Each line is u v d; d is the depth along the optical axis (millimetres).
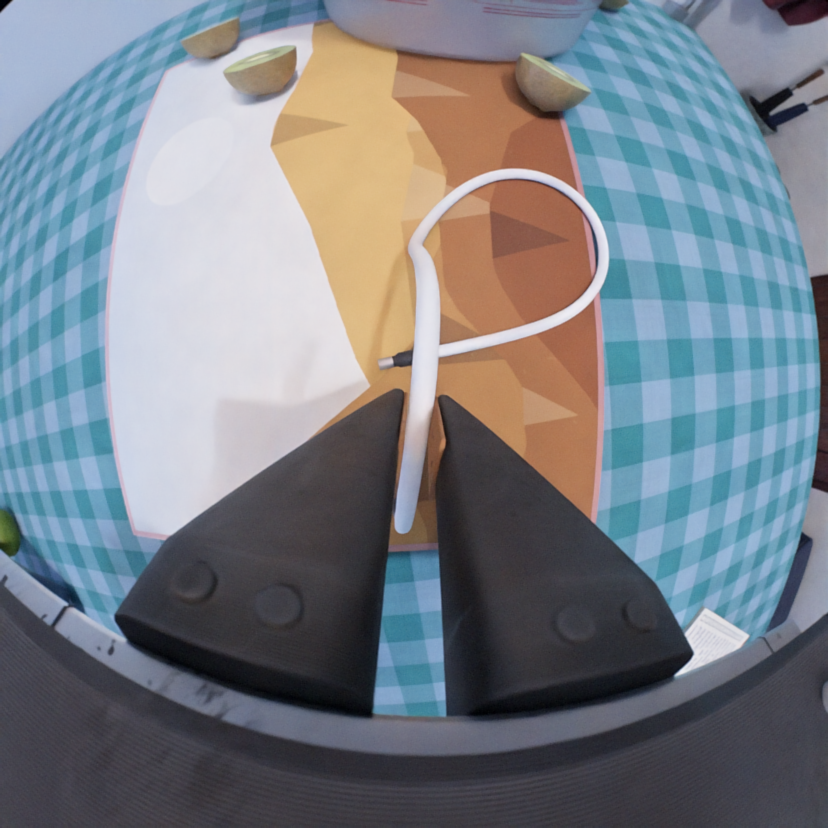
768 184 178
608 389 205
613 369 203
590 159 181
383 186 180
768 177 176
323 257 186
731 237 189
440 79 166
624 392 206
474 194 182
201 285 184
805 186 459
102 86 136
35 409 192
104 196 169
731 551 231
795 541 241
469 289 191
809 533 723
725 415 211
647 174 182
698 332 201
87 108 141
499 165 179
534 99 156
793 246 188
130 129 158
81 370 191
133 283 181
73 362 189
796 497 230
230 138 168
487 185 181
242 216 179
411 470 97
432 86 167
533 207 184
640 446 211
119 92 144
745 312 199
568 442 205
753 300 198
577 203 180
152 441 197
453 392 199
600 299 197
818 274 571
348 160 176
